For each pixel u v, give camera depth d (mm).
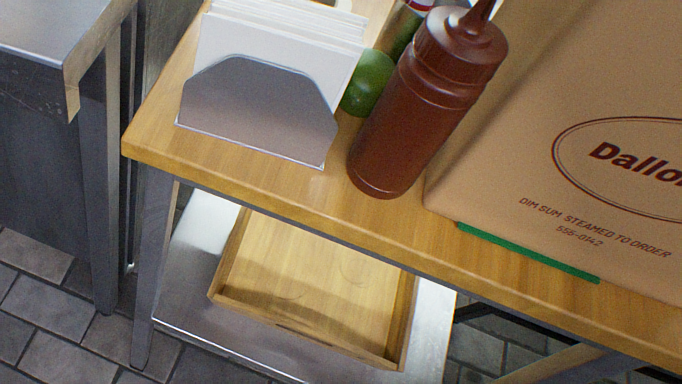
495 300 421
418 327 847
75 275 1253
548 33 301
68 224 1045
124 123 721
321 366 817
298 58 384
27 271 1260
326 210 441
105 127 635
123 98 680
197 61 424
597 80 288
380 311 853
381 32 486
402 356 772
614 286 404
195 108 458
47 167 904
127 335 1179
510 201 390
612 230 364
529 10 341
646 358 390
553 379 504
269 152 468
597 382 1106
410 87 349
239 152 471
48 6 435
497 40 317
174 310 866
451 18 320
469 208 417
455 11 331
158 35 656
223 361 1151
